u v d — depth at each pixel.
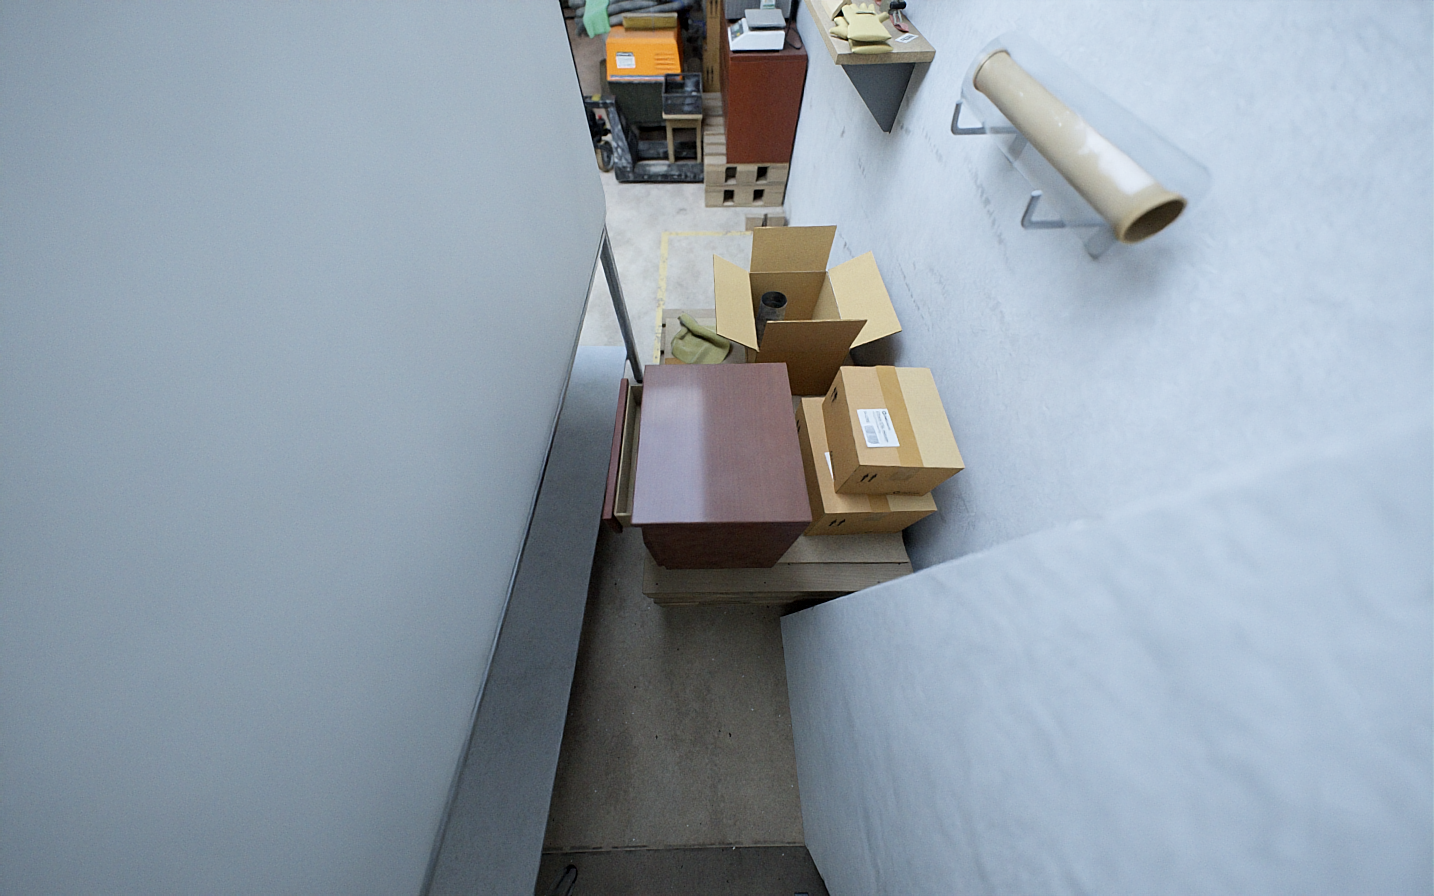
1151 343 0.533
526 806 0.955
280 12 0.303
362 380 0.366
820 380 1.270
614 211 2.762
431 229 0.455
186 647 0.251
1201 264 0.482
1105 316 0.591
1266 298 0.429
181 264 0.247
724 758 1.176
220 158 0.266
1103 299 0.593
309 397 0.320
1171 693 0.226
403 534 0.415
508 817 0.945
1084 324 0.621
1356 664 0.162
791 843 1.085
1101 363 0.596
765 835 1.093
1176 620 0.222
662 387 0.784
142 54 0.231
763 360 1.174
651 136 3.363
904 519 0.955
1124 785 0.252
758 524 0.644
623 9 2.687
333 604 0.342
